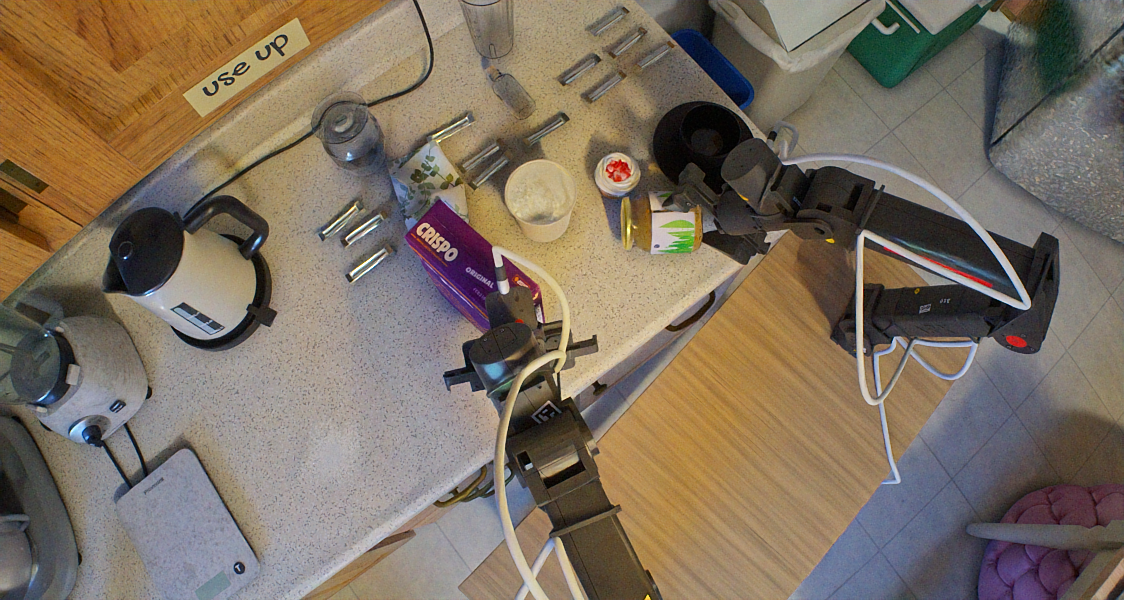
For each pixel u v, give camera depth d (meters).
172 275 0.770
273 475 0.920
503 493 0.462
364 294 0.982
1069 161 1.728
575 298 0.978
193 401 0.945
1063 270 1.933
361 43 0.996
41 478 0.885
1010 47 2.034
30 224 0.472
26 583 0.782
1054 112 1.630
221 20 0.446
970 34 2.148
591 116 1.047
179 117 0.486
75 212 0.503
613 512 0.552
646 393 0.992
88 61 0.386
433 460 0.925
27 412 0.940
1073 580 1.312
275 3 0.468
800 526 0.943
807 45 1.506
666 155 1.012
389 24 1.002
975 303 0.707
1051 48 1.702
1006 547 1.618
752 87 1.613
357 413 0.941
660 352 1.884
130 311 0.979
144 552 0.872
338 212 1.013
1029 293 0.587
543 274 0.649
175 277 0.778
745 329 1.014
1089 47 1.464
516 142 1.038
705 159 0.960
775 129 0.873
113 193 0.496
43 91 0.373
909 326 0.812
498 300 0.673
